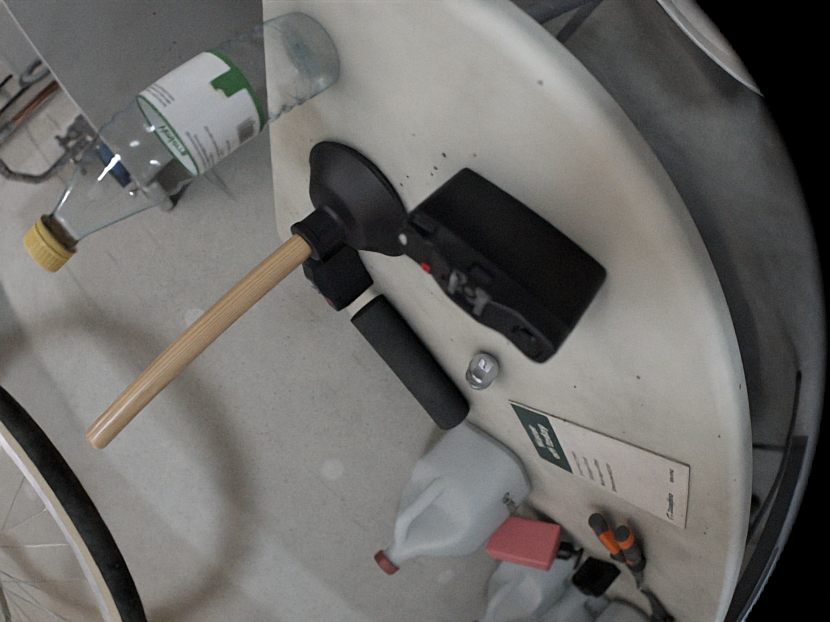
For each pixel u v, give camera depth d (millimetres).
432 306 355
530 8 201
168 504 654
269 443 681
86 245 666
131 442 654
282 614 659
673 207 93
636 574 277
